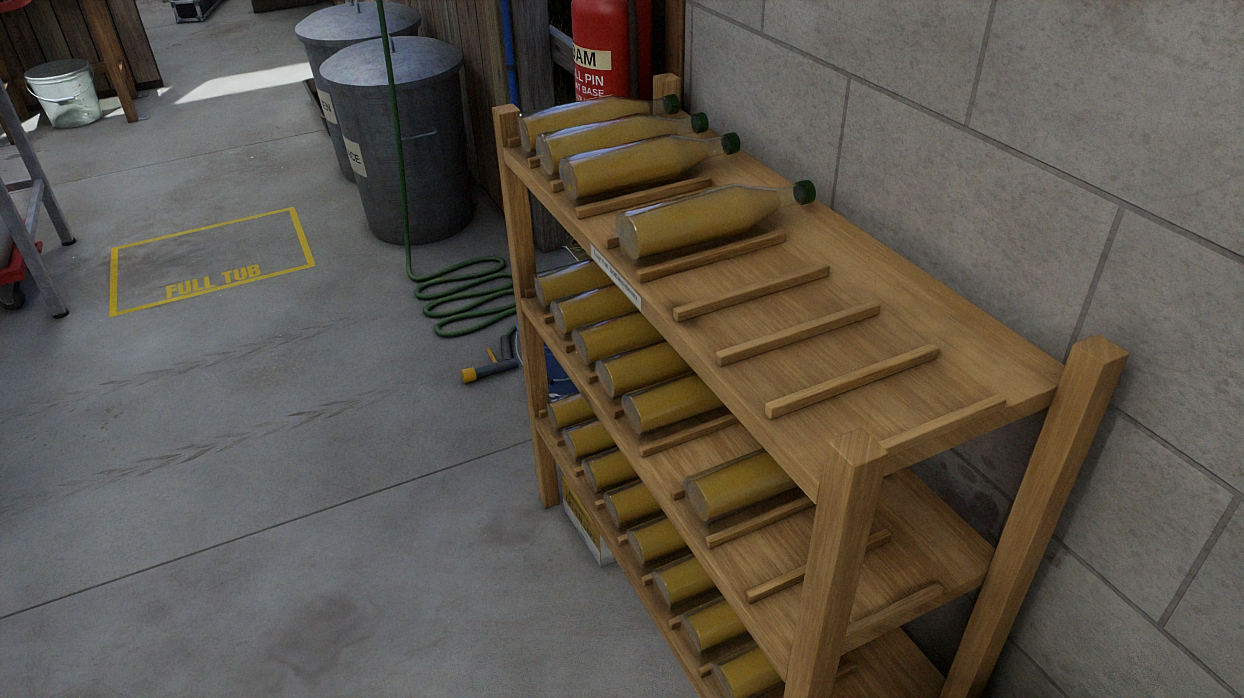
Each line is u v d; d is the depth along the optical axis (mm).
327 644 1760
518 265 1629
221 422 2342
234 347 2628
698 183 1314
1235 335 791
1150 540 945
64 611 1843
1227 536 856
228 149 3895
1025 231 985
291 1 5884
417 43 2894
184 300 2857
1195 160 779
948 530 1165
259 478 2161
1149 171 823
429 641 1759
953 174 1062
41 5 4184
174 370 2542
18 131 2929
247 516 2056
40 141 4069
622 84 1598
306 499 2097
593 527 1852
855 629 1026
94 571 1931
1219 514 857
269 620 1812
